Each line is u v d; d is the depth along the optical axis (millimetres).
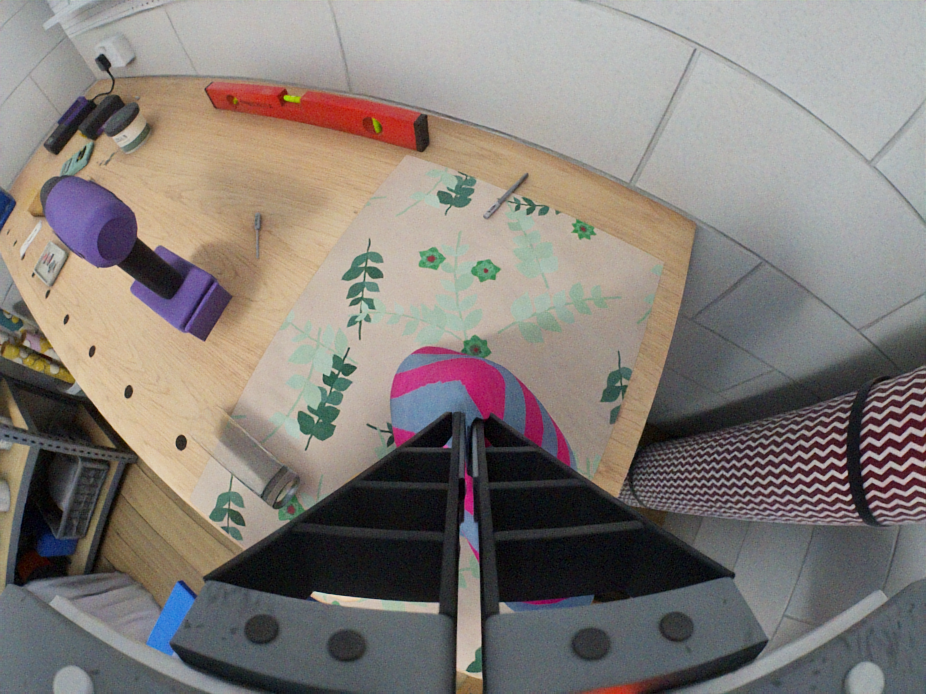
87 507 981
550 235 435
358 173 469
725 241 449
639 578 55
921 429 192
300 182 467
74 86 625
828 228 319
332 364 387
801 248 372
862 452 276
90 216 194
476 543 136
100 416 1241
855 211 273
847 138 218
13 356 682
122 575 996
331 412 371
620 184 465
